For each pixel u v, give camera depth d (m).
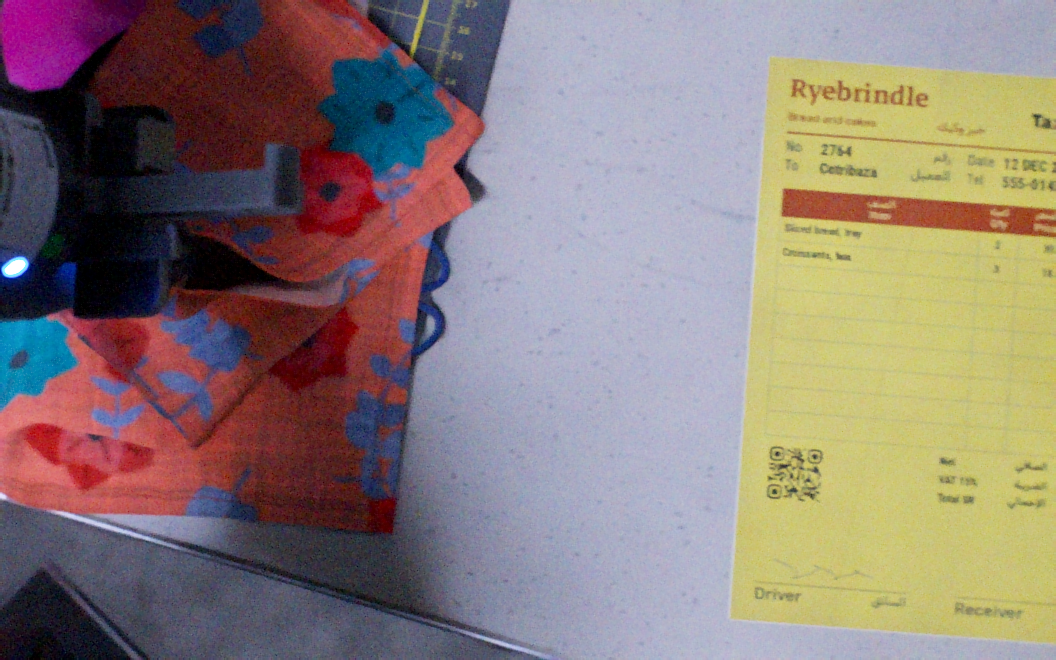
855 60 0.641
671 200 0.638
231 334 0.610
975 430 0.634
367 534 0.632
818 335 0.635
